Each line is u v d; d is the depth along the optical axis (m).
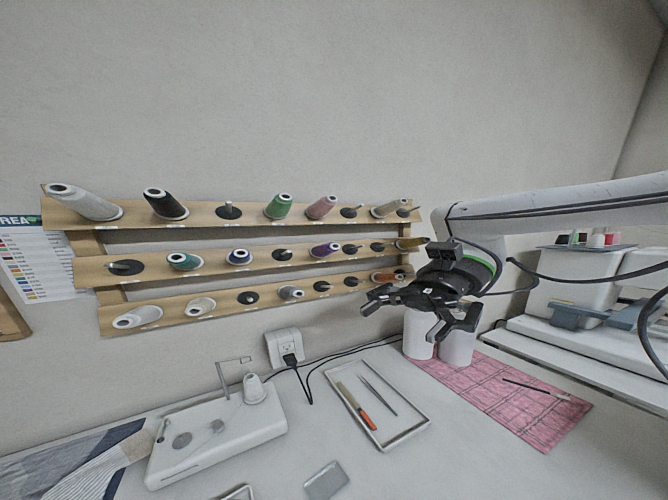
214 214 0.328
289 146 0.385
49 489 0.282
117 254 0.309
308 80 0.369
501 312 0.963
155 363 0.389
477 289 0.315
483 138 0.597
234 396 0.392
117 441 0.345
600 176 1.018
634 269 0.645
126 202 0.287
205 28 0.296
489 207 0.308
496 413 0.371
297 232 0.437
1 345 0.296
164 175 0.321
